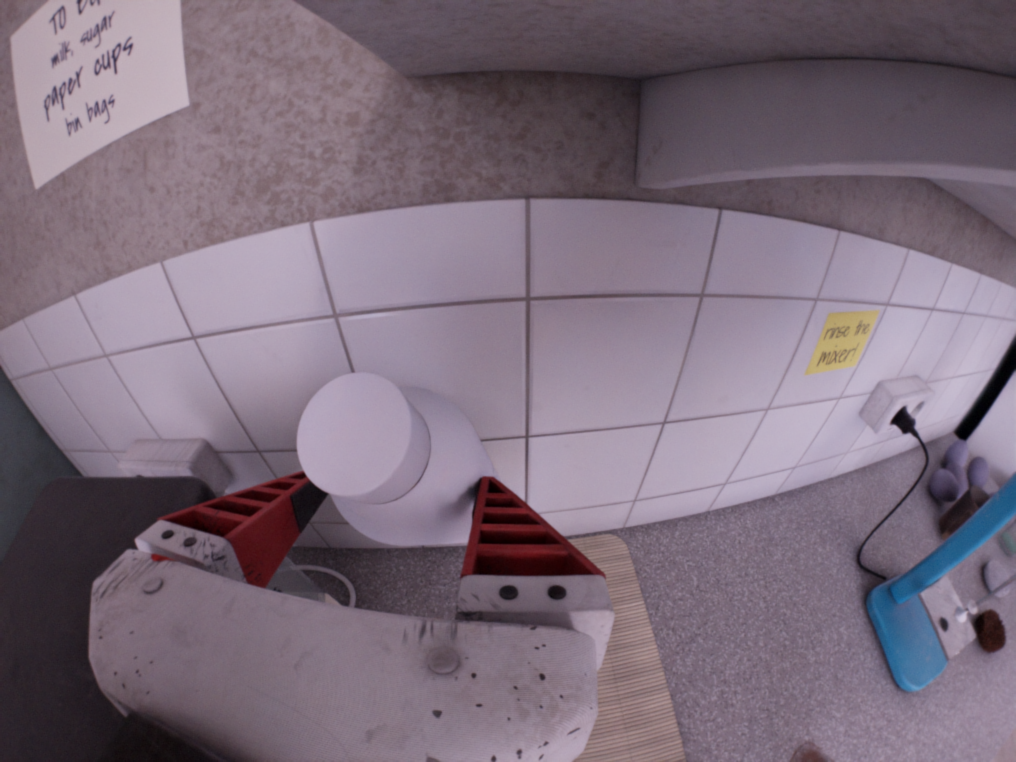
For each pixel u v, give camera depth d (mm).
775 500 489
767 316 279
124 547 109
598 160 204
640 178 202
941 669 192
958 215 210
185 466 275
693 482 430
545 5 66
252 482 356
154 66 113
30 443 249
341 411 110
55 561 90
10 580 69
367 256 222
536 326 269
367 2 54
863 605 323
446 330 264
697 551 441
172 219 184
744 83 94
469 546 97
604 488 411
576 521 453
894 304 279
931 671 198
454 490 135
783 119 83
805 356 314
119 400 263
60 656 58
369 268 227
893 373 353
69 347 213
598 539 467
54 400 246
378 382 114
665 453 382
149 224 180
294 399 289
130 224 175
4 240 129
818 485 499
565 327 271
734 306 271
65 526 108
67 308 190
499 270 239
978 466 398
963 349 347
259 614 57
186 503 135
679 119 144
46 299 183
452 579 430
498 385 300
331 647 53
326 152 182
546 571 97
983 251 237
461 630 61
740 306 271
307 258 216
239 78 140
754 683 289
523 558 96
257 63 137
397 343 266
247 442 316
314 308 240
